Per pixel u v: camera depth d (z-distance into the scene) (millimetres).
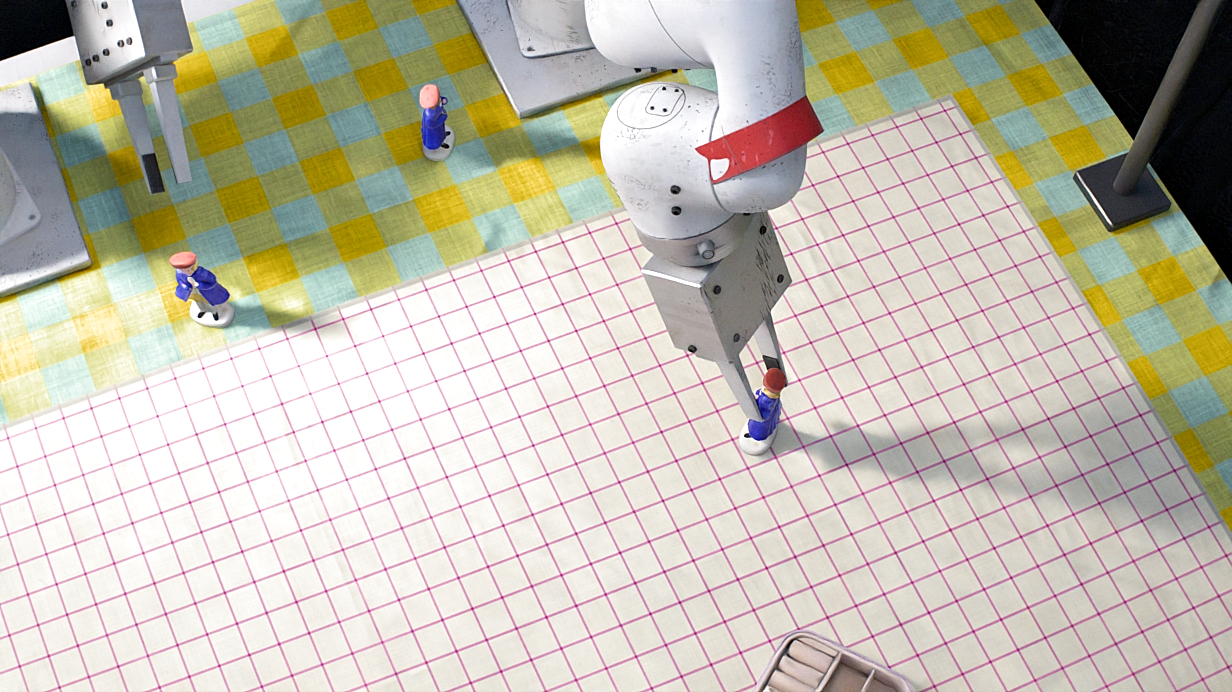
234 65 1548
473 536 1346
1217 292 1456
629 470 1373
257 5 1579
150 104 1528
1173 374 1419
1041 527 1355
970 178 1503
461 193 1489
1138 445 1388
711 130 1110
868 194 1493
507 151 1509
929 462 1380
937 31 1576
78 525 1343
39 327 1424
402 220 1476
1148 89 2518
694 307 1207
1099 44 2554
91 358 1412
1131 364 1423
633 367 1415
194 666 1293
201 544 1339
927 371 1417
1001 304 1446
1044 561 1342
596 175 1499
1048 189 1500
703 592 1328
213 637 1304
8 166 1461
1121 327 1439
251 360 1412
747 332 1244
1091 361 1423
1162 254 1472
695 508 1359
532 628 1313
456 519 1352
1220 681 1297
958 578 1335
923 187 1498
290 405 1394
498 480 1368
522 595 1325
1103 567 1340
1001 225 1482
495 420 1391
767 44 1078
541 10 1515
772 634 1313
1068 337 1433
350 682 1290
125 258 1455
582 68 1538
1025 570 1339
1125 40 2559
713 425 1392
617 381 1409
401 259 1458
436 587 1326
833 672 1293
